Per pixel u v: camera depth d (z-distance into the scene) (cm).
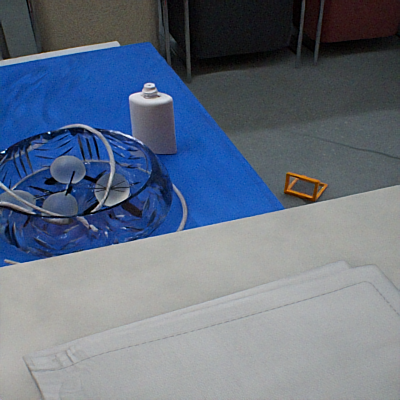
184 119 91.7
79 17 193.6
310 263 42.5
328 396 33.3
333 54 245.1
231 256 43.2
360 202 47.2
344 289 39.3
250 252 43.4
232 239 44.4
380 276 40.4
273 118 209.0
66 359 35.3
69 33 197.4
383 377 34.1
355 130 203.0
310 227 45.2
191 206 76.9
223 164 83.2
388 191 48.1
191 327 37.3
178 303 40.0
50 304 40.0
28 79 102.5
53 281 41.6
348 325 37.2
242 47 222.9
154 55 107.7
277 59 241.8
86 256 43.4
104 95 97.5
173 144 83.4
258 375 34.6
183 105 94.7
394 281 40.9
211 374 34.7
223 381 34.3
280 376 34.5
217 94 221.6
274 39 223.3
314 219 45.8
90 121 91.9
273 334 36.9
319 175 185.2
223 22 211.0
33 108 95.2
